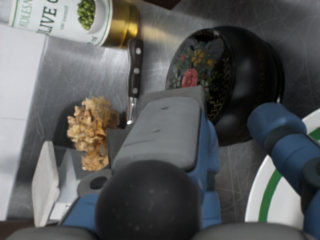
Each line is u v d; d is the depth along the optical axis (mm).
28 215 773
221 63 213
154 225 54
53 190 482
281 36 235
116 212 56
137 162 64
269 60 215
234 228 52
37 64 543
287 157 133
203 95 110
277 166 140
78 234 59
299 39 222
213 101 216
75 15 388
